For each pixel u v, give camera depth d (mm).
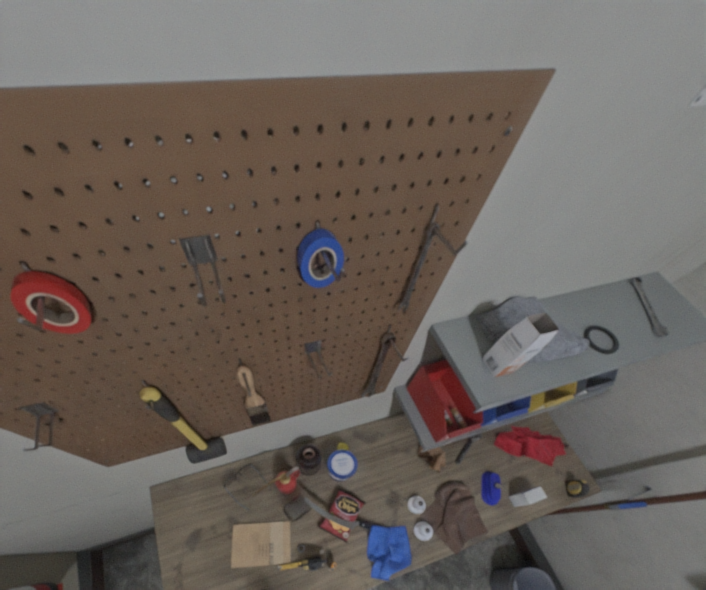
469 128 281
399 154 281
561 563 1555
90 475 737
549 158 360
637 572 1201
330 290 411
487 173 329
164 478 933
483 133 289
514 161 348
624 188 448
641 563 1176
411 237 374
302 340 493
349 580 890
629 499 1045
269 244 320
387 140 267
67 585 1353
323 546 921
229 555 890
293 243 328
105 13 176
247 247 315
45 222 240
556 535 1532
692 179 480
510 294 617
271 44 207
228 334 423
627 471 1127
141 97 197
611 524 1244
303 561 851
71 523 1035
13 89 178
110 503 979
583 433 1244
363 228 340
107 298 315
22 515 825
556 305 671
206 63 206
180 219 270
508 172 359
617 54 283
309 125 239
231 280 346
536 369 594
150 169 231
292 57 216
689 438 931
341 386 704
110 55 190
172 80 207
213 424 663
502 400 558
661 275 745
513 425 1149
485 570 1773
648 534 1122
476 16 228
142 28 185
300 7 197
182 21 187
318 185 283
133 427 564
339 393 737
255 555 891
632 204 487
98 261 279
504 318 617
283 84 213
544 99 298
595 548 1346
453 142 288
